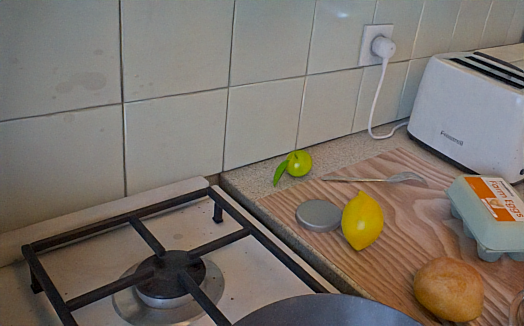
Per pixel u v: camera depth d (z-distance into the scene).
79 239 0.576
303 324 0.456
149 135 0.634
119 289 0.485
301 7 0.738
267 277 0.585
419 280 0.574
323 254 0.631
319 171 0.825
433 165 0.929
